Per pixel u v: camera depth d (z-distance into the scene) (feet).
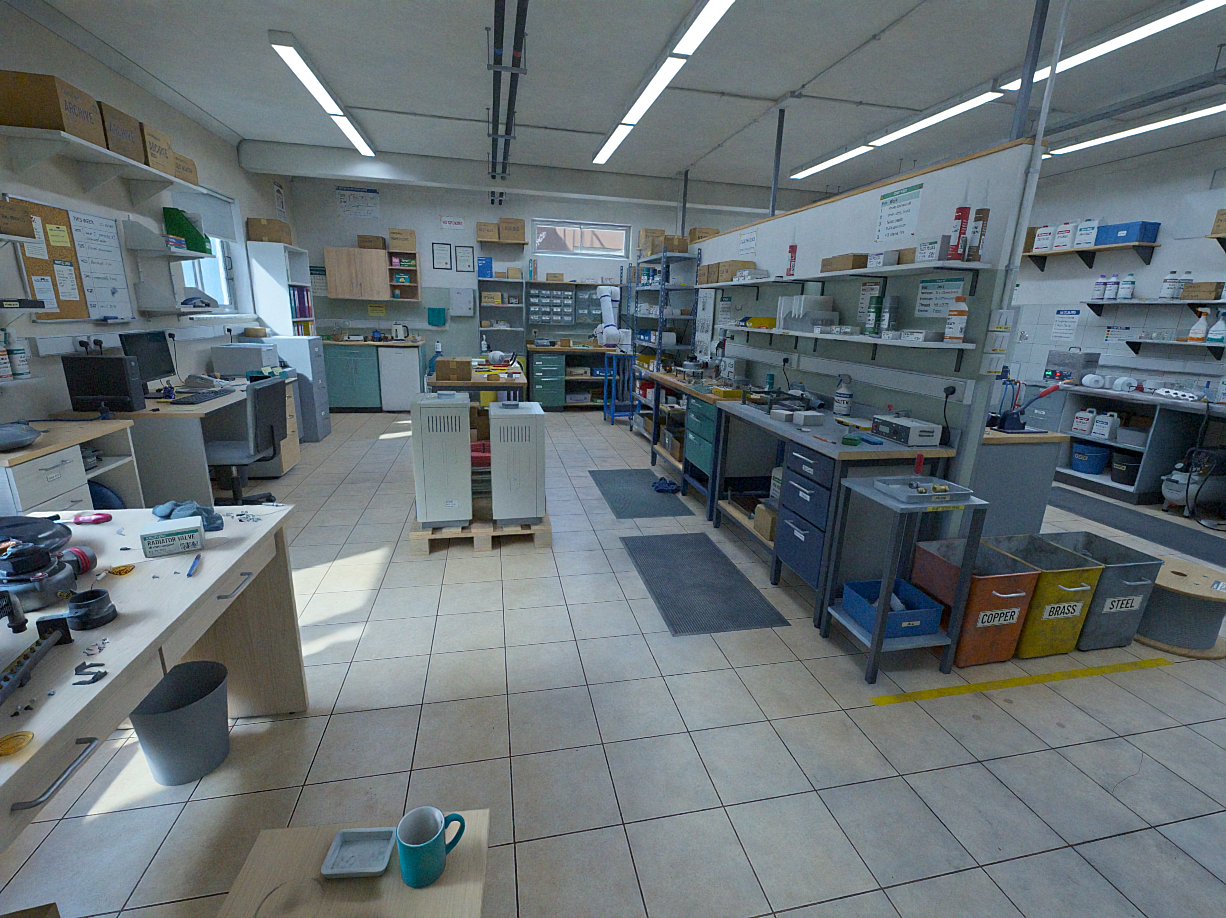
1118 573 7.593
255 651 5.950
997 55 10.169
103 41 10.864
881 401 9.477
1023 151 6.883
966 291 7.734
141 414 9.906
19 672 2.925
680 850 4.806
